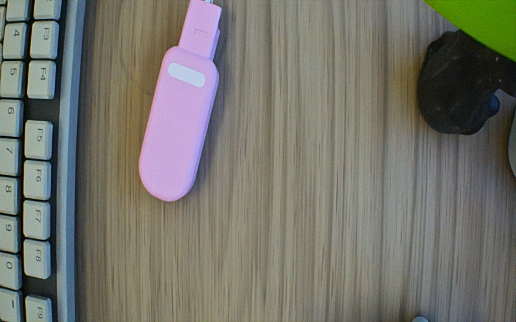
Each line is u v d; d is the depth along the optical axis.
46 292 0.252
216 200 0.267
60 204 0.251
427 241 0.264
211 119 0.267
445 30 0.263
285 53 0.266
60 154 0.251
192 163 0.248
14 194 0.241
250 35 0.266
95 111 0.269
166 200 0.250
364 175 0.265
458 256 0.263
